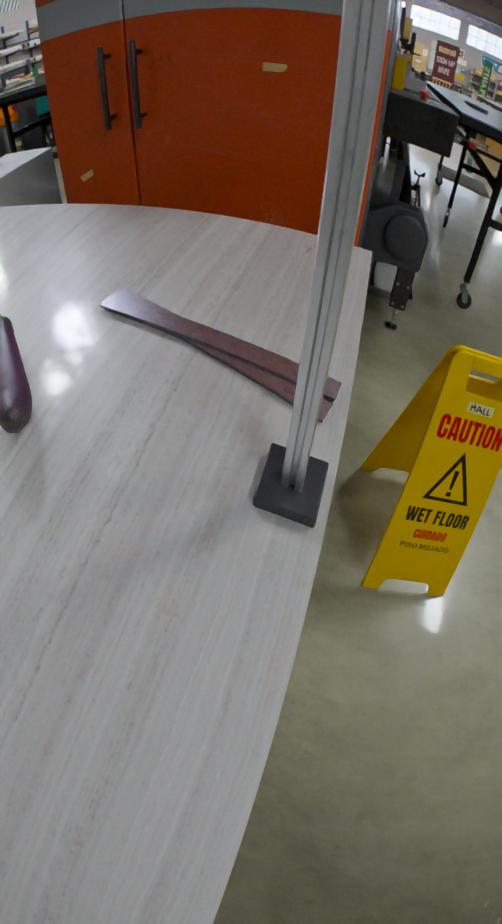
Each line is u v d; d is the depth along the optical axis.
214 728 0.253
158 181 0.841
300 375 0.251
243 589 0.308
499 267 2.225
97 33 0.581
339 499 1.209
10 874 0.184
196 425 0.394
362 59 0.114
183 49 0.582
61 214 0.713
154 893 0.191
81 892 0.186
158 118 0.718
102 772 0.233
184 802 0.226
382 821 0.739
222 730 0.253
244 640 0.287
